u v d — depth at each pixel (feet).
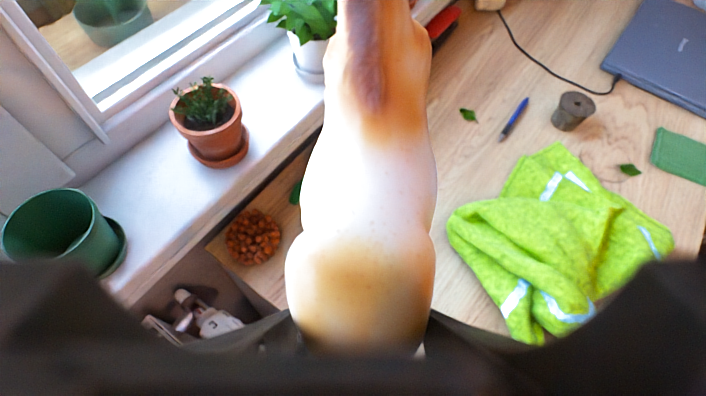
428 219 0.407
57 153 1.341
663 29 2.758
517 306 1.618
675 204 2.094
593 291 1.760
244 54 1.840
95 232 1.156
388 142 0.386
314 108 1.748
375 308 0.361
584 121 2.377
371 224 0.367
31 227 1.205
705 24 2.811
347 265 0.358
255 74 1.837
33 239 1.211
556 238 1.731
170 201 1.470
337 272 0.359
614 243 1.860
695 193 2.137
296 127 1.696
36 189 1.288
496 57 2.647
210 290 2.325
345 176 0.388
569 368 0.166
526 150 2.241
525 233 1.727
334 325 0.373
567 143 2.281
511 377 0.217
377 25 0.344
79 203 1.255
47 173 1.290
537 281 1.601
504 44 2.721
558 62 2.648
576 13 2.946
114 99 1.469
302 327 0.399
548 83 2.537
